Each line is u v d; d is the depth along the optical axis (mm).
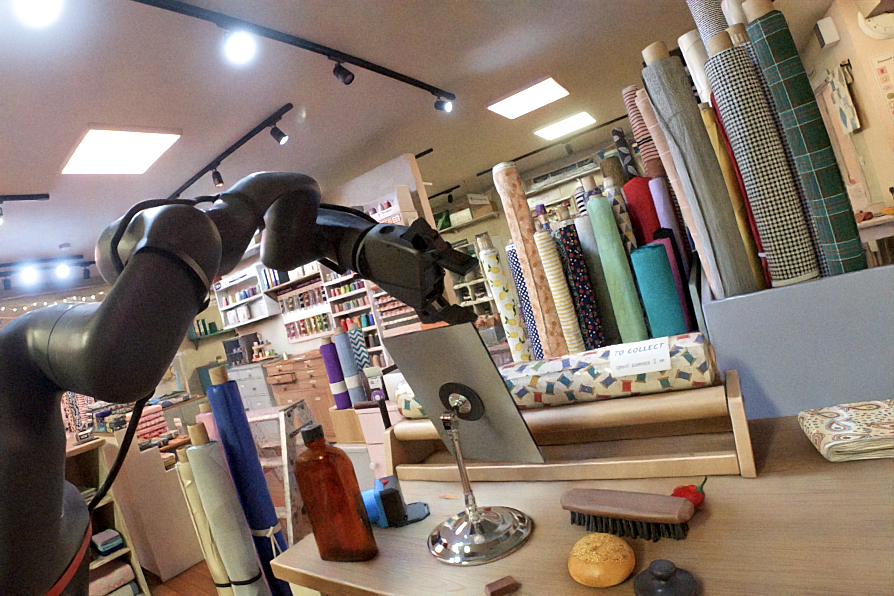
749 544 411
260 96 2650
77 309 373
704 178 708
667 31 2959
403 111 3483
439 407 688
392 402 1752
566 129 4964
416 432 907
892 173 2913
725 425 658
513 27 2525
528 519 608
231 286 5455
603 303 1676
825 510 412
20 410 339
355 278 668
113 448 2323
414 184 3727
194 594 2050
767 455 552
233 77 2348
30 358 378
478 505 712
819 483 456
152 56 1943
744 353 703
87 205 3461
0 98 1832
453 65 2876
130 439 403
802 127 603
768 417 687
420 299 615
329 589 612
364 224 667
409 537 672
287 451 2230
